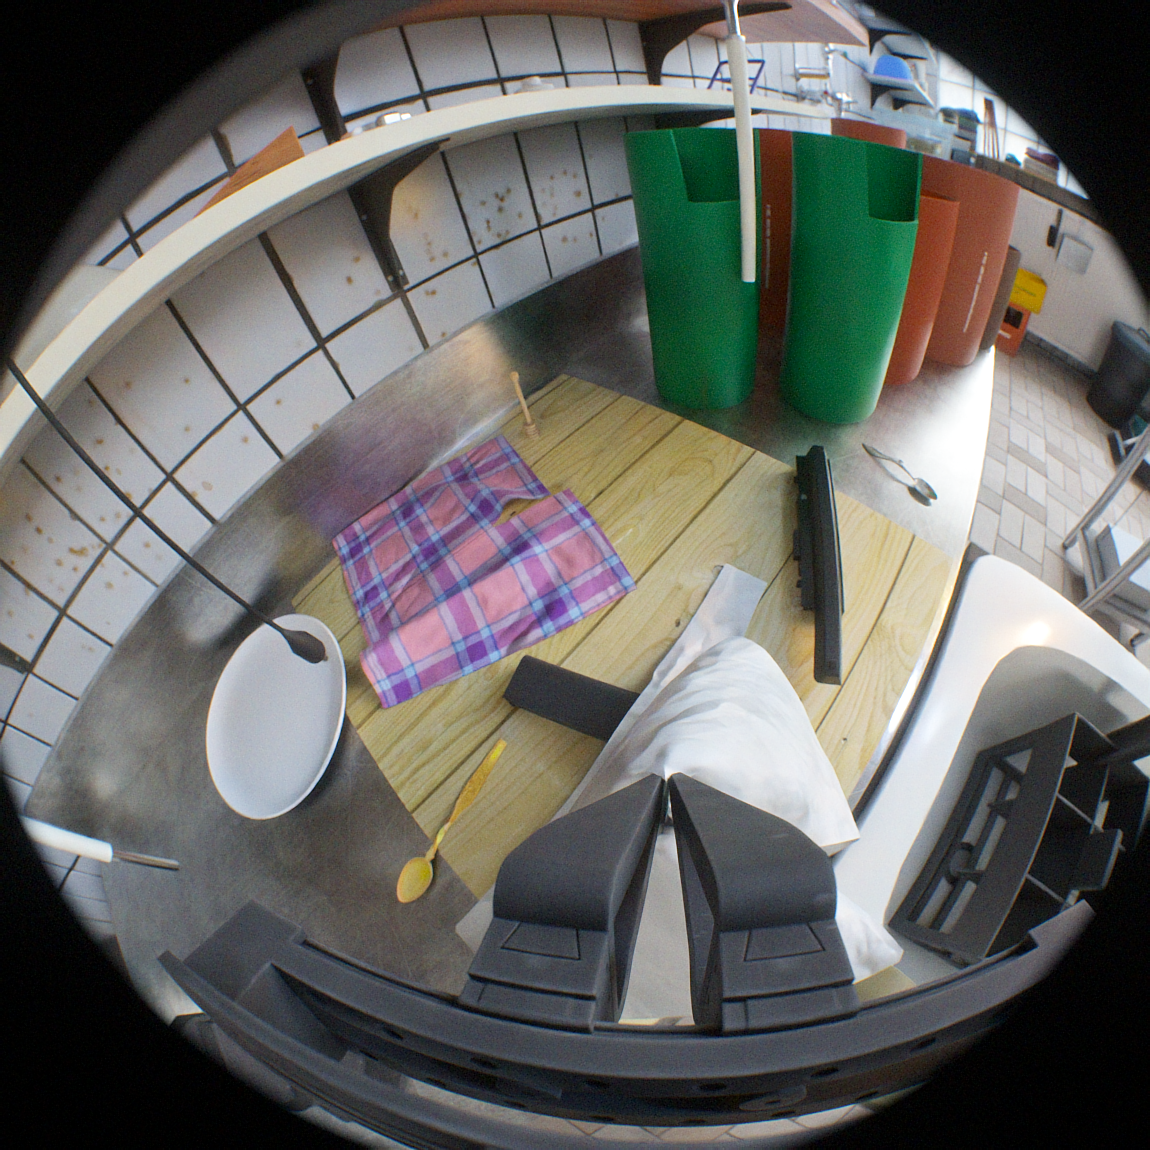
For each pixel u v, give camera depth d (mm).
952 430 485
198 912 275
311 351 420
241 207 145
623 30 356
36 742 240
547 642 425
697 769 122
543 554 482
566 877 57
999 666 354
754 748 152
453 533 532
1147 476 970
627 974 67
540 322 630
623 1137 420
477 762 365
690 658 380
